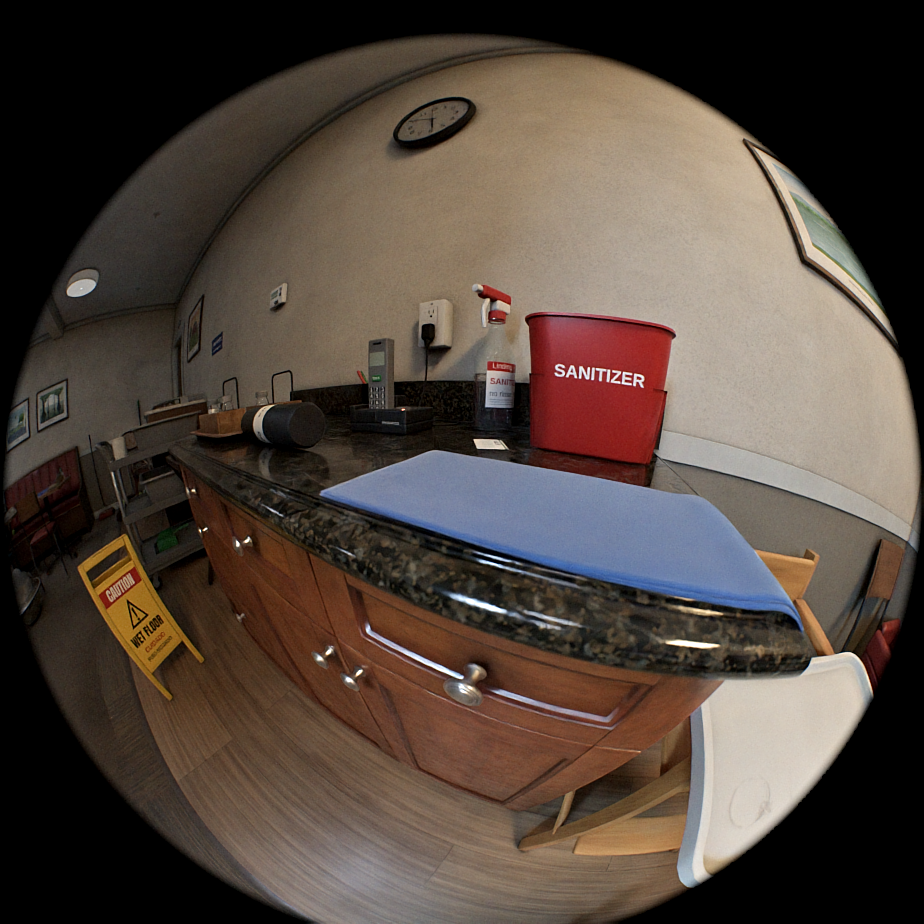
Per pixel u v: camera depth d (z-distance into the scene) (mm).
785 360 259
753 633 67
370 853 236
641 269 363
